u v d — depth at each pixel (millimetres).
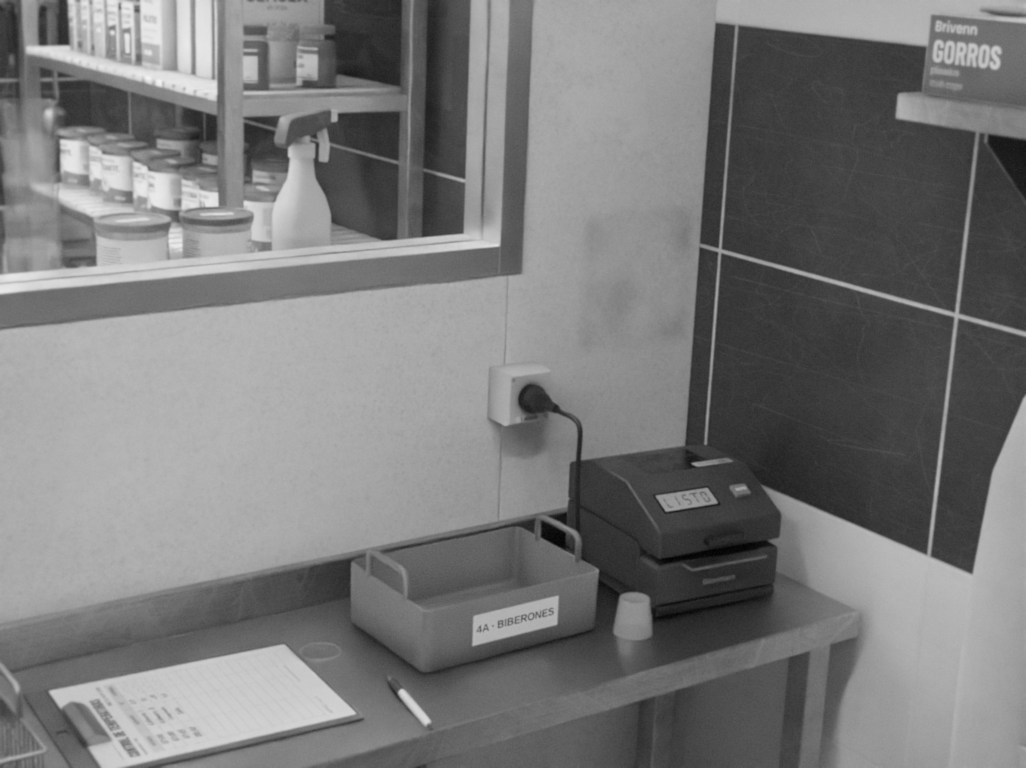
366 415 2240
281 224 2290
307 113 2281
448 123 3034
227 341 2093
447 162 3053
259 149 3676
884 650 2295
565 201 2341
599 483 2309
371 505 2281
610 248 2409
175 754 1817
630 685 2062
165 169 3243
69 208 3519
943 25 1855
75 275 2006
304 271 2124
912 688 2261
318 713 1922
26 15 3597
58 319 1953
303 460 2201
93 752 1814
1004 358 2063
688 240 2490
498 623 2081
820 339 2322
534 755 2573
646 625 2207
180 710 1916
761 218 2389
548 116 2288
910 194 2155
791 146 2321
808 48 2271
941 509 2178
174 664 2033
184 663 2037
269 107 2879
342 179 3385
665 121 2408
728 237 2452
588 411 2462
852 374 2280
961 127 1821
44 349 1958
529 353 2372
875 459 2264
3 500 1976
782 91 2322
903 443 2219
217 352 2089
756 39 2352
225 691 1966
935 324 2147
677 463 2325
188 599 2115
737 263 2443
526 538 2290
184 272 2045
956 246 2103
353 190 3354
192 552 2140
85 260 4269
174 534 2118
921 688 2247
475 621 2059
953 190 2096
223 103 2829
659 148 2414
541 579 2273
